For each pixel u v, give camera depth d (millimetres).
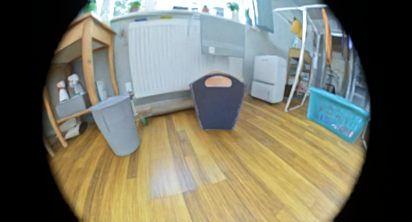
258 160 348
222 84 775
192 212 195
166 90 763
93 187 180
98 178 222
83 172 211
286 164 304
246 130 540
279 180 252
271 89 849
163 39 589
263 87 933
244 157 370
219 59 826
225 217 180
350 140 249
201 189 261
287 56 1368
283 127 542
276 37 1107
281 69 760
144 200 208
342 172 153
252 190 243
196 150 418
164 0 560
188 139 486
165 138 491
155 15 548
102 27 290
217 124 532
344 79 1573
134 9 438
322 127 487
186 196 239
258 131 525
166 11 536
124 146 348
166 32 573
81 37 174
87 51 231
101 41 337
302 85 1542
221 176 302
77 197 107
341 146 273
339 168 178
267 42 1086
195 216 185
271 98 875
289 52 1305
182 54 696
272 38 1088
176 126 596
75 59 333
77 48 235
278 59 699
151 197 221
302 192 184
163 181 279
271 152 376
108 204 154
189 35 646
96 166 266
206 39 586
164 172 312
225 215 185
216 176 303
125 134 344
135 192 224
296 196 182
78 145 343
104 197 169
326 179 177
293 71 1617
